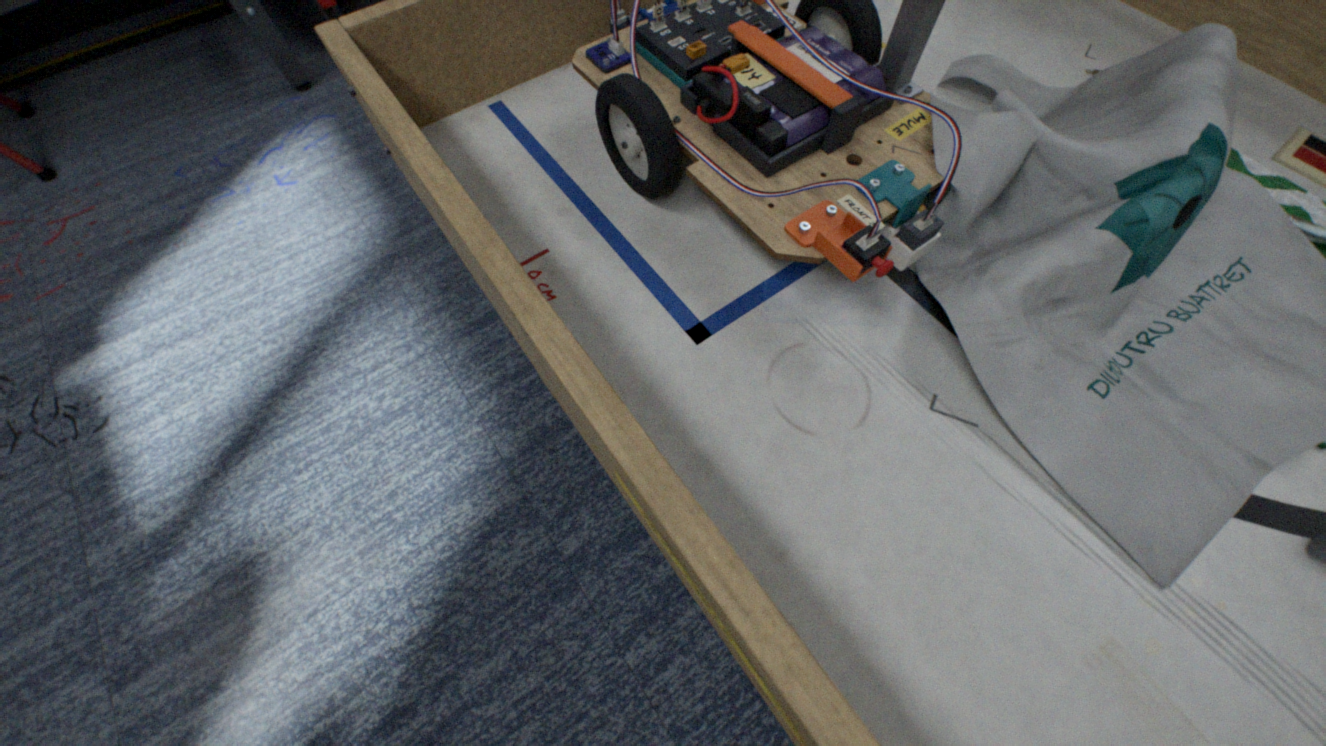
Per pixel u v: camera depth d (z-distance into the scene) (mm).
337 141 1226
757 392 341
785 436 327
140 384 937
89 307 1018
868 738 177
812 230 327
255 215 1122
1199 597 280
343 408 908
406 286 1026
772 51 365
